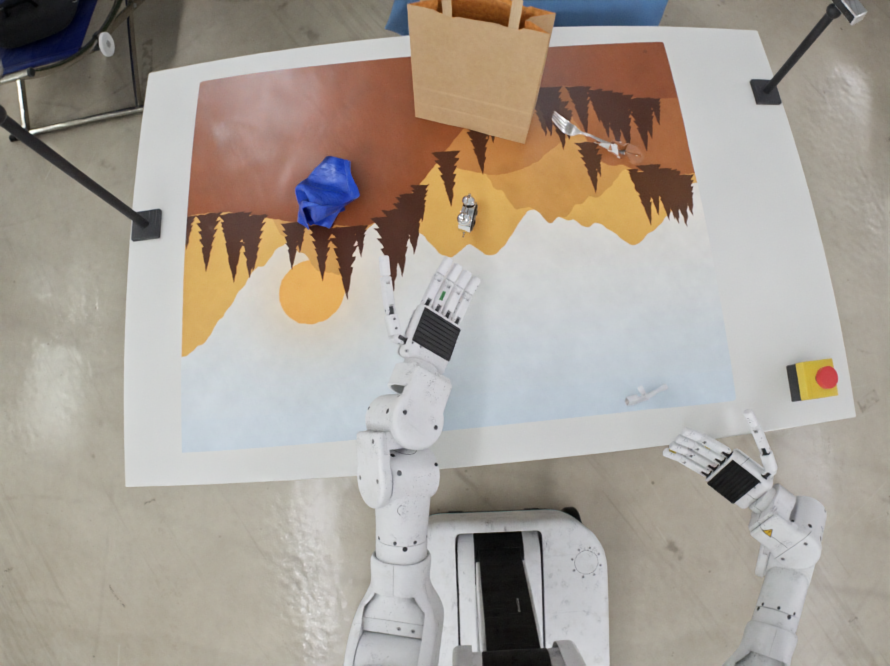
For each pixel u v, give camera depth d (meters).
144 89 1.880
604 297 0.958
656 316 0.952
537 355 0.939
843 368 0.933
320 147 1.015
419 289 0.961
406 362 0.800
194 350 0.941
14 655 1.483
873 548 1.555
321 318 0.952
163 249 0.979
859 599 1.523
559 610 1.188
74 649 1.496
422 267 0.969
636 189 0.998
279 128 1.024
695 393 0.925
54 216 1.783
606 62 1.053
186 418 0.918
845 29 1.948
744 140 1.022
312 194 0.937
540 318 0.951
